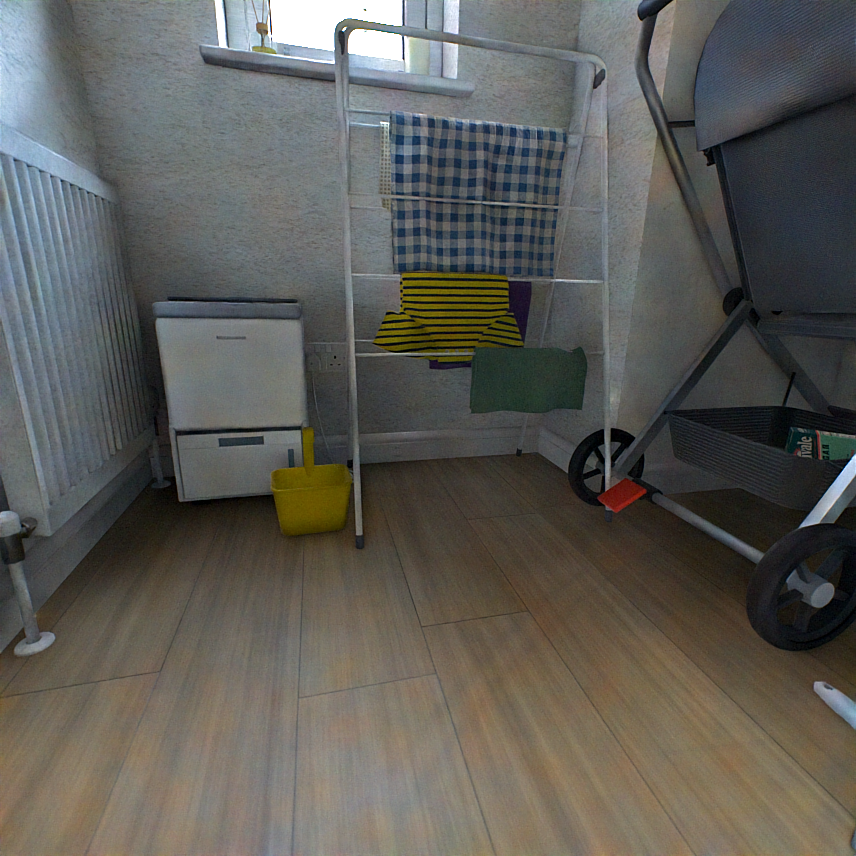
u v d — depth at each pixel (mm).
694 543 1042
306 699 625
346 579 885
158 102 1136
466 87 1240
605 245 1090
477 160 1005
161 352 1028
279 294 1312
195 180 1195
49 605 803
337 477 1148
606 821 489
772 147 845
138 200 1178
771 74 785
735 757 561
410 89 1242
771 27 761
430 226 1013
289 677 660
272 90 1183
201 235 1230
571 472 1165
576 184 1352
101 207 965
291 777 526
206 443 1099
